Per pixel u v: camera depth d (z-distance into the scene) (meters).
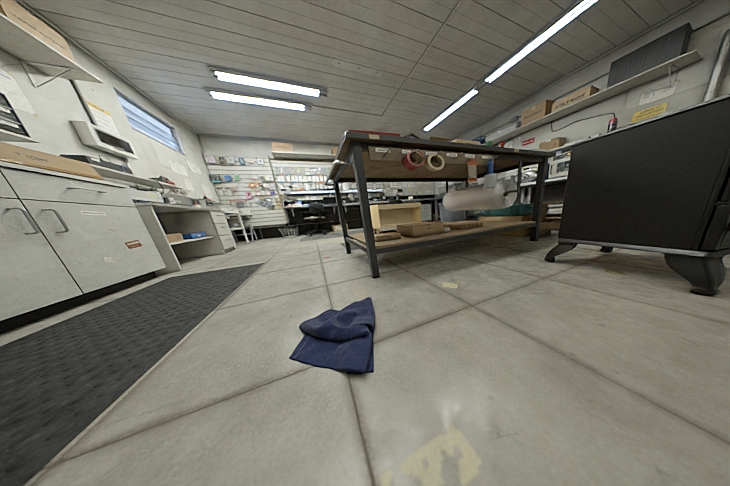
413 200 4.234
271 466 0.221
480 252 1.153
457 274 0.806
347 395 0.301
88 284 0.816
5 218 0.636
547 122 2.464
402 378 0.324
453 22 1.470
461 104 2.649
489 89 2.359
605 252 0.943
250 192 3.218
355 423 0.260
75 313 0.728
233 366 0.384
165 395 0.329
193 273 1.230
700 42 1.492
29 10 1.160
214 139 2.957
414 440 0.235
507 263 0.898
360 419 0.264
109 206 0.979
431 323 0.474
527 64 1.984
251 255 1.760
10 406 0.330
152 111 2.023
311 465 0.219
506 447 0.221
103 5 1.177
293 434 0.252
